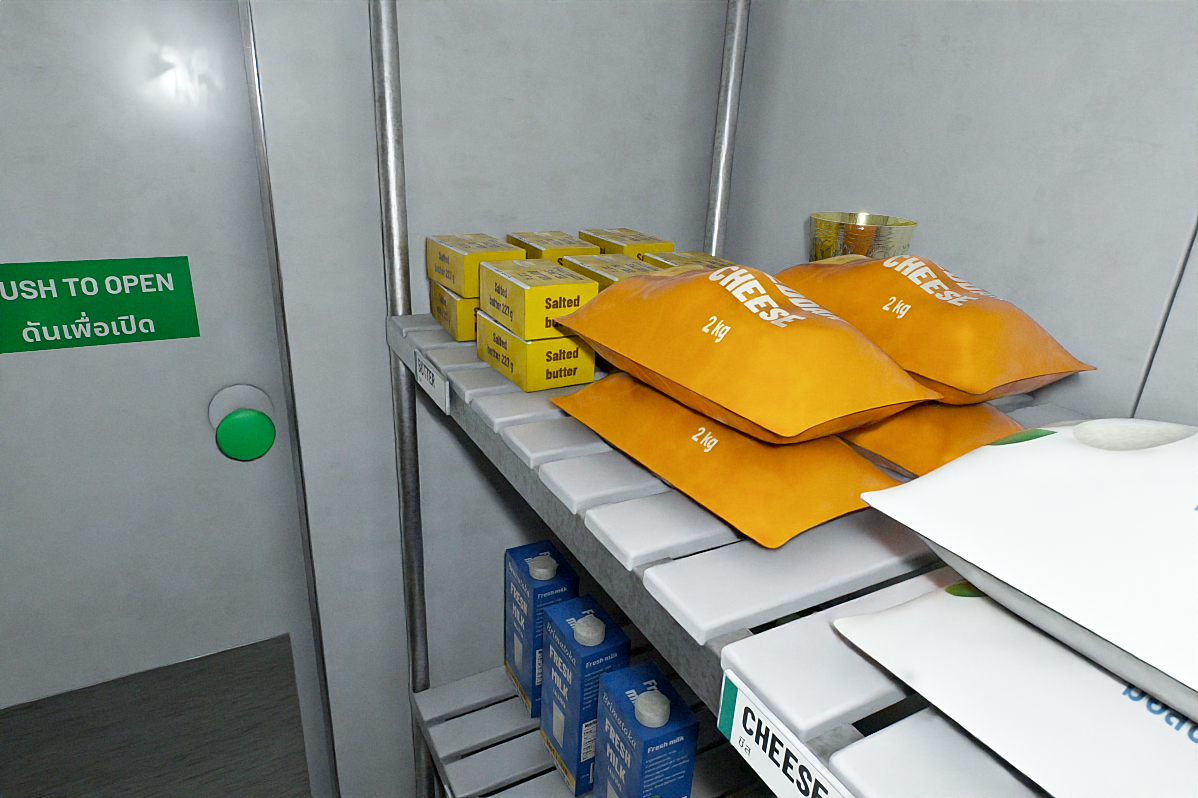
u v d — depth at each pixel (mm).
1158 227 538
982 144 647
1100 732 226
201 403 847
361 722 998
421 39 740
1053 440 248
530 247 715
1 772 882
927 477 267
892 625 286
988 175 646
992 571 233
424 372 647
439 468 920
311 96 711
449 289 699
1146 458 223
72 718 900
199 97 745
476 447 935
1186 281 528
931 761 256
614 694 694
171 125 742
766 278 408
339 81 718
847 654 306
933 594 291
